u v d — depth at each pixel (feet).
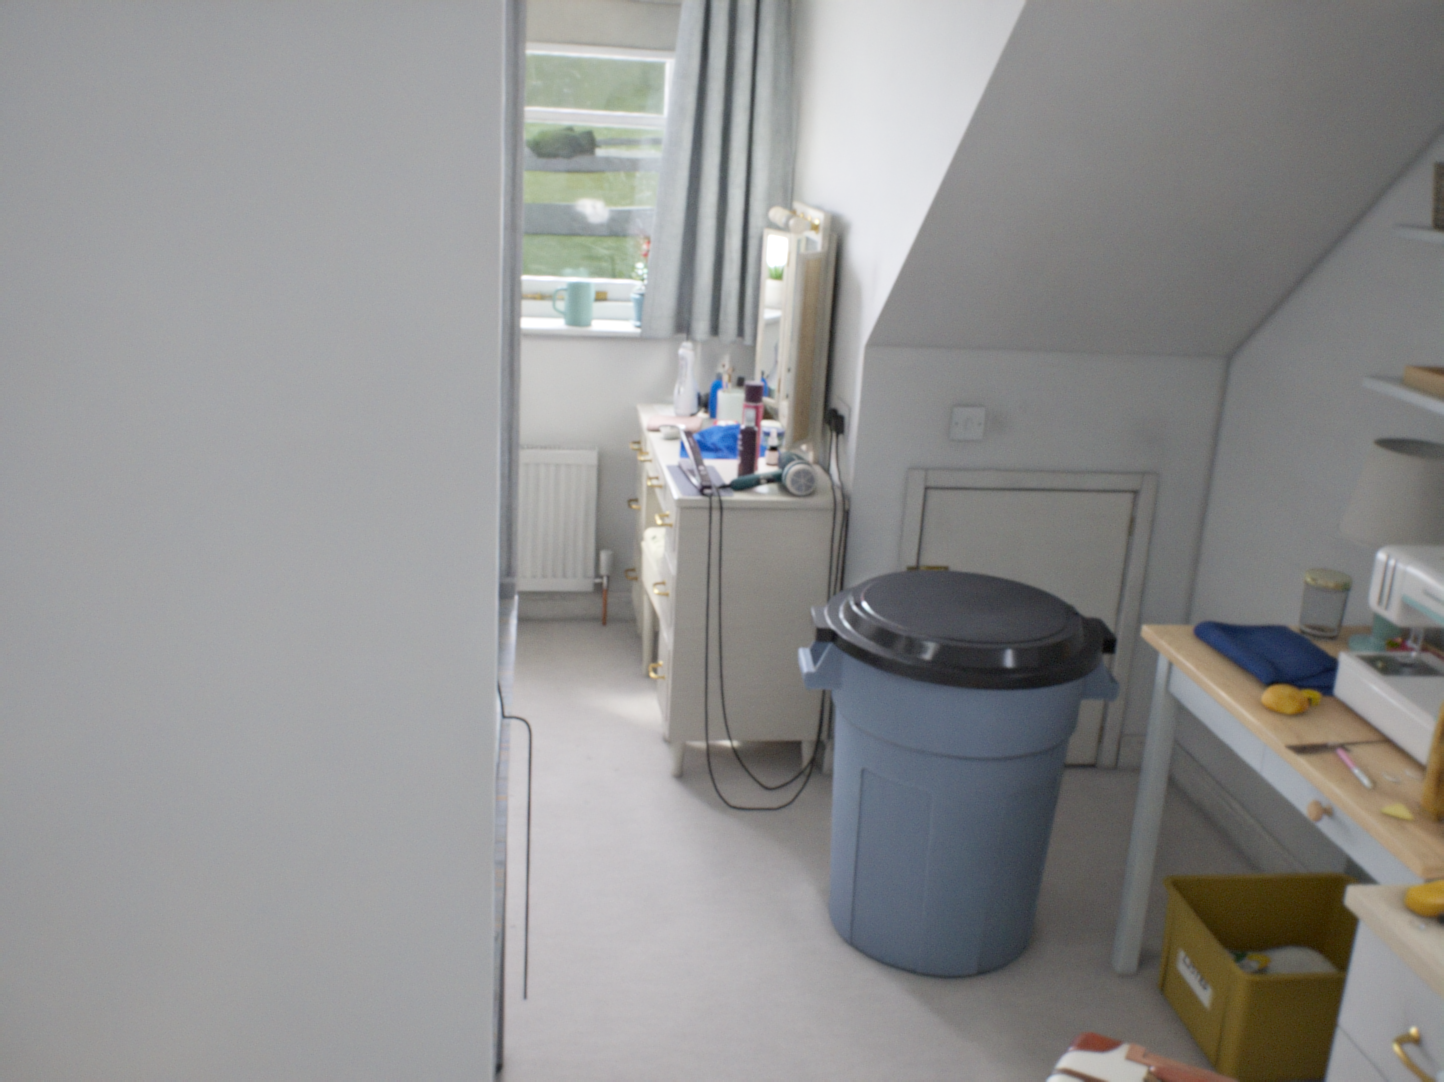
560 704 13.579
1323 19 8.282
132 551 3.096
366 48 2.856
